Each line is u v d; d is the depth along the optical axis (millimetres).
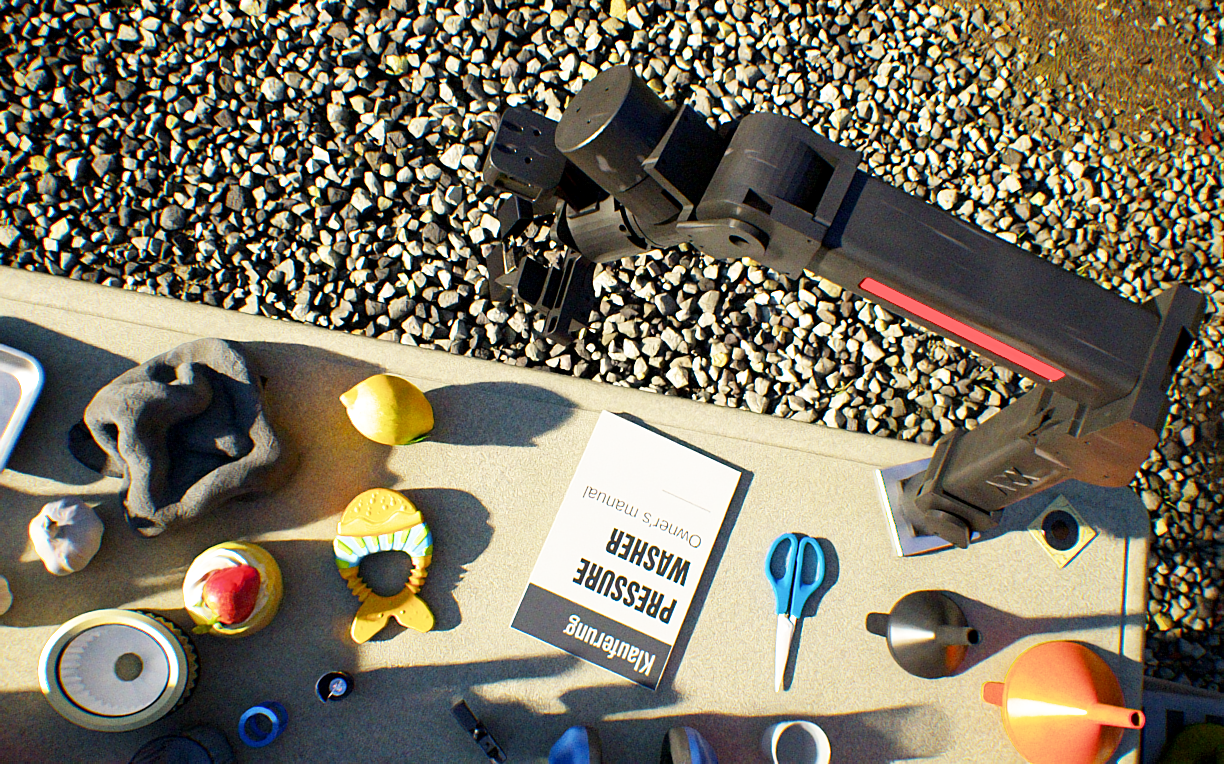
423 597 955
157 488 890
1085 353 591
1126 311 598
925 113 1980
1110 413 604
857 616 1011
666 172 626
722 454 1022
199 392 905
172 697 859
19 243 1696
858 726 991
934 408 1874
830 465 1036
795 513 1021
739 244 625
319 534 951
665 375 1826
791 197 599
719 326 1845
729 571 1001
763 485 1022
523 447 994
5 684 890
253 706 916
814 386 1841
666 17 1958
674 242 689
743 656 987
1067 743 983
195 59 1798
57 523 879
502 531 976
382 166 1800
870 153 1956
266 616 903
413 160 1813
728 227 609
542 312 747
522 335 1784
